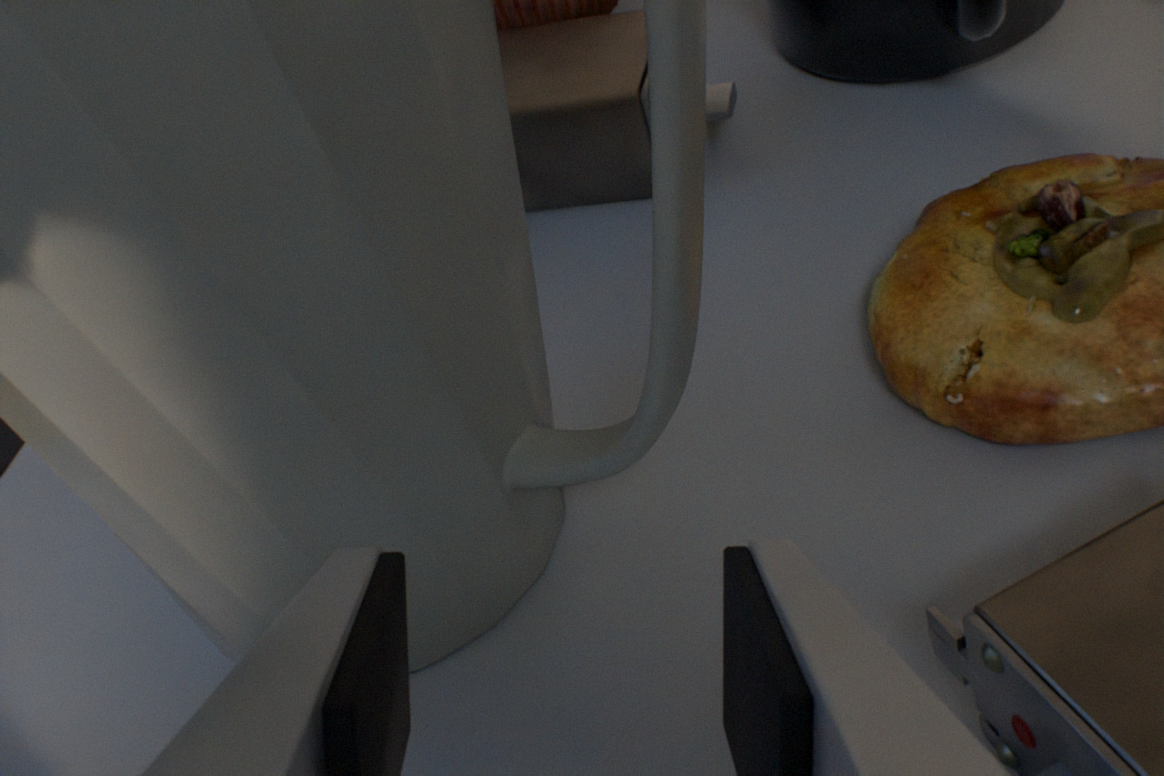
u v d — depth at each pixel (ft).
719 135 1.344
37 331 0.745
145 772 0.266
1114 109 1.221
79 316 0.731
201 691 1.008
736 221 1.242
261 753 0.274
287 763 0.269
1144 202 1.033
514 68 1.322
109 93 0.648
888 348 1.020
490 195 0.835
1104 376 0.944
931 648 0.882
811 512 0.984
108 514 0.889
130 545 0.912
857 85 1.346
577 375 1.149
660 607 0.958
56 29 0.622
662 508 1.022
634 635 0.947
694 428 1.072
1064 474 0.953
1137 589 0.754
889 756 0.268
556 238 1.292
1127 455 0.951
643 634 0.945
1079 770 0.726
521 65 1.323
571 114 1.257
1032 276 0.990
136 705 1.014
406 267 0.786
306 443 0.816
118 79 0.646
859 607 0.917
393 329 0.800
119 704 1.018
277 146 0.699
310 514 0.853
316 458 0.826
